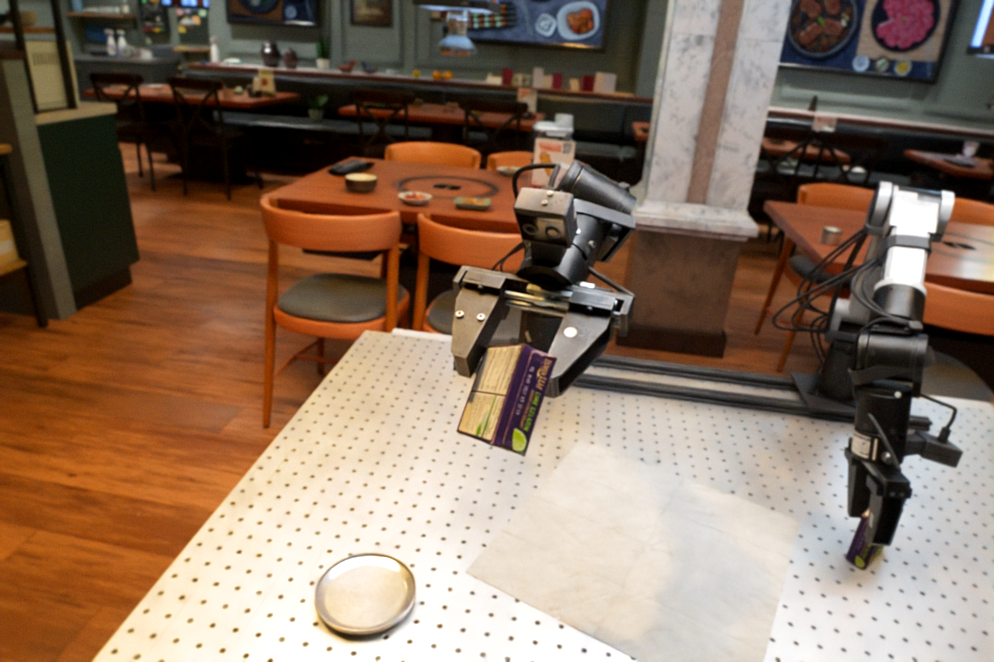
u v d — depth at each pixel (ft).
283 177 18.903
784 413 3.612
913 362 2.277
